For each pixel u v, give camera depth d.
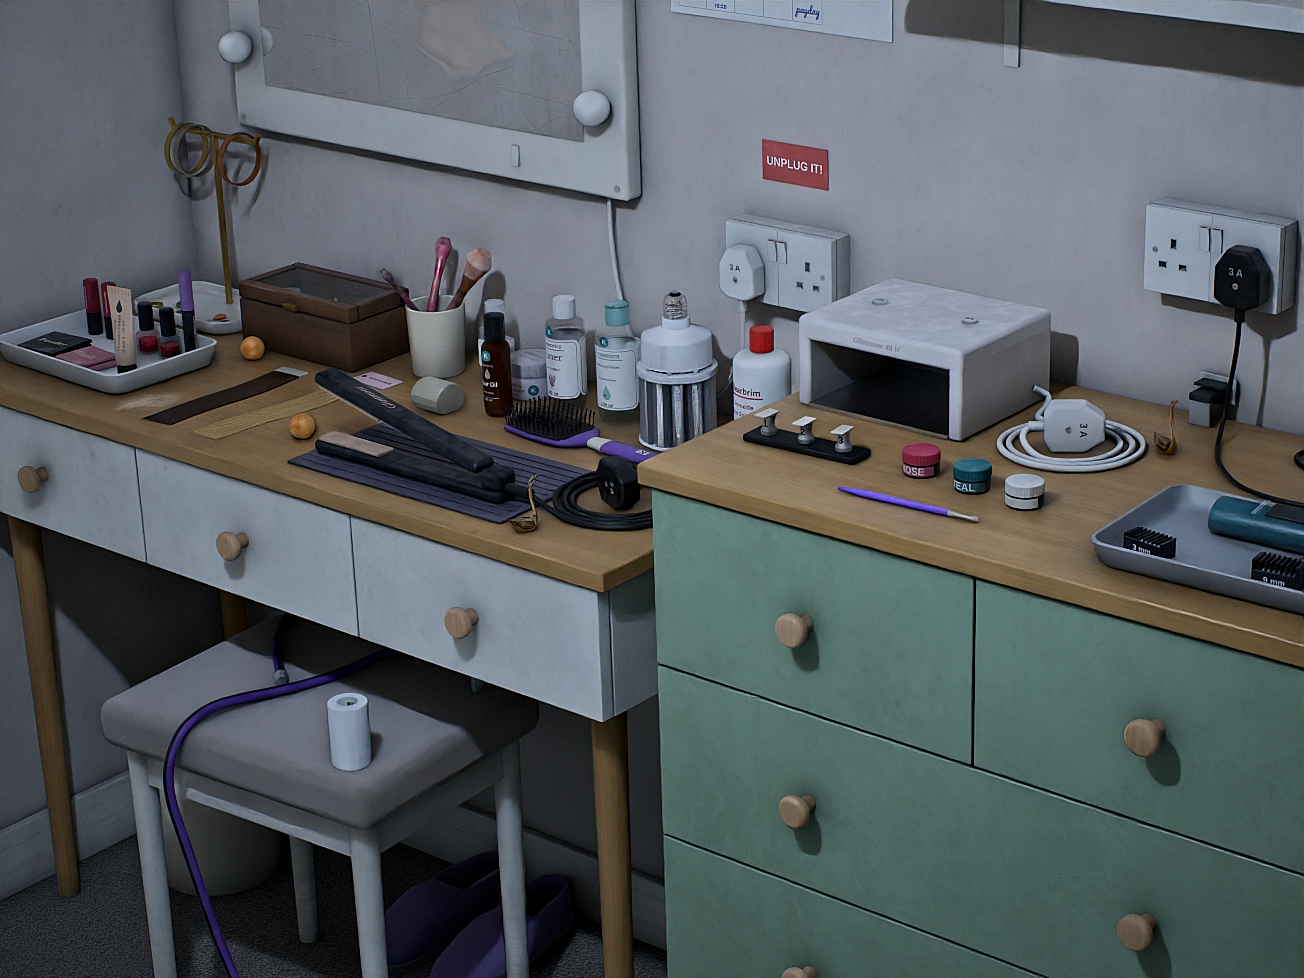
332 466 3.060
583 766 3.544
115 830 3.833
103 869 3.774
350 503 2.988
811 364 2.809
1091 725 2.429
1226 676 2.320
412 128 3.350
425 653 2.991
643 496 2.959
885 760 2.600
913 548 2.492
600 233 3.241
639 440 3.106
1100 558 2.411
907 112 2.901
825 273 2.994
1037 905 2.532
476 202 3.360
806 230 3.018
